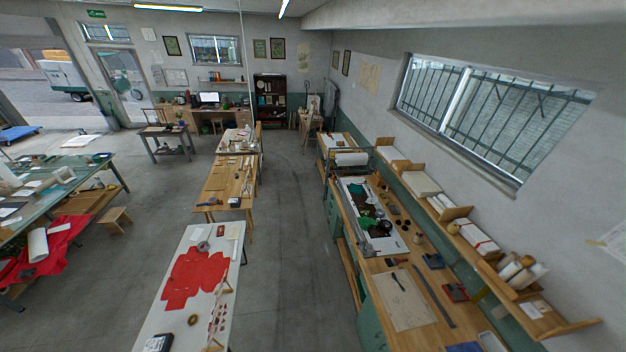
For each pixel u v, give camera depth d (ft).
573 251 3.499
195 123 18.127
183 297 5.404
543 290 3.931
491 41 4.671
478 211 5.163
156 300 5.323
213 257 6.386
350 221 7.365
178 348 4.552
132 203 11.326
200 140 18.008
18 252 7.989
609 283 3.126
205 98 18.341
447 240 6.176
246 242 9.601
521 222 4.243
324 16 8.391
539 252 3.966
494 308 4.711
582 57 3.297
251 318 7.082
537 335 3.412
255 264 8.721
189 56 16.850
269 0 8.195
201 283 5.721
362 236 6.191
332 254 9.294
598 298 3.243
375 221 7.290
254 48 17.172
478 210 5.162
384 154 8.172
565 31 3.476
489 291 4.970
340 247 9.145
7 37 14.420
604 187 3.132
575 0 1.409
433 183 6.456
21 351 6.102
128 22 15.076
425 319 4.946
